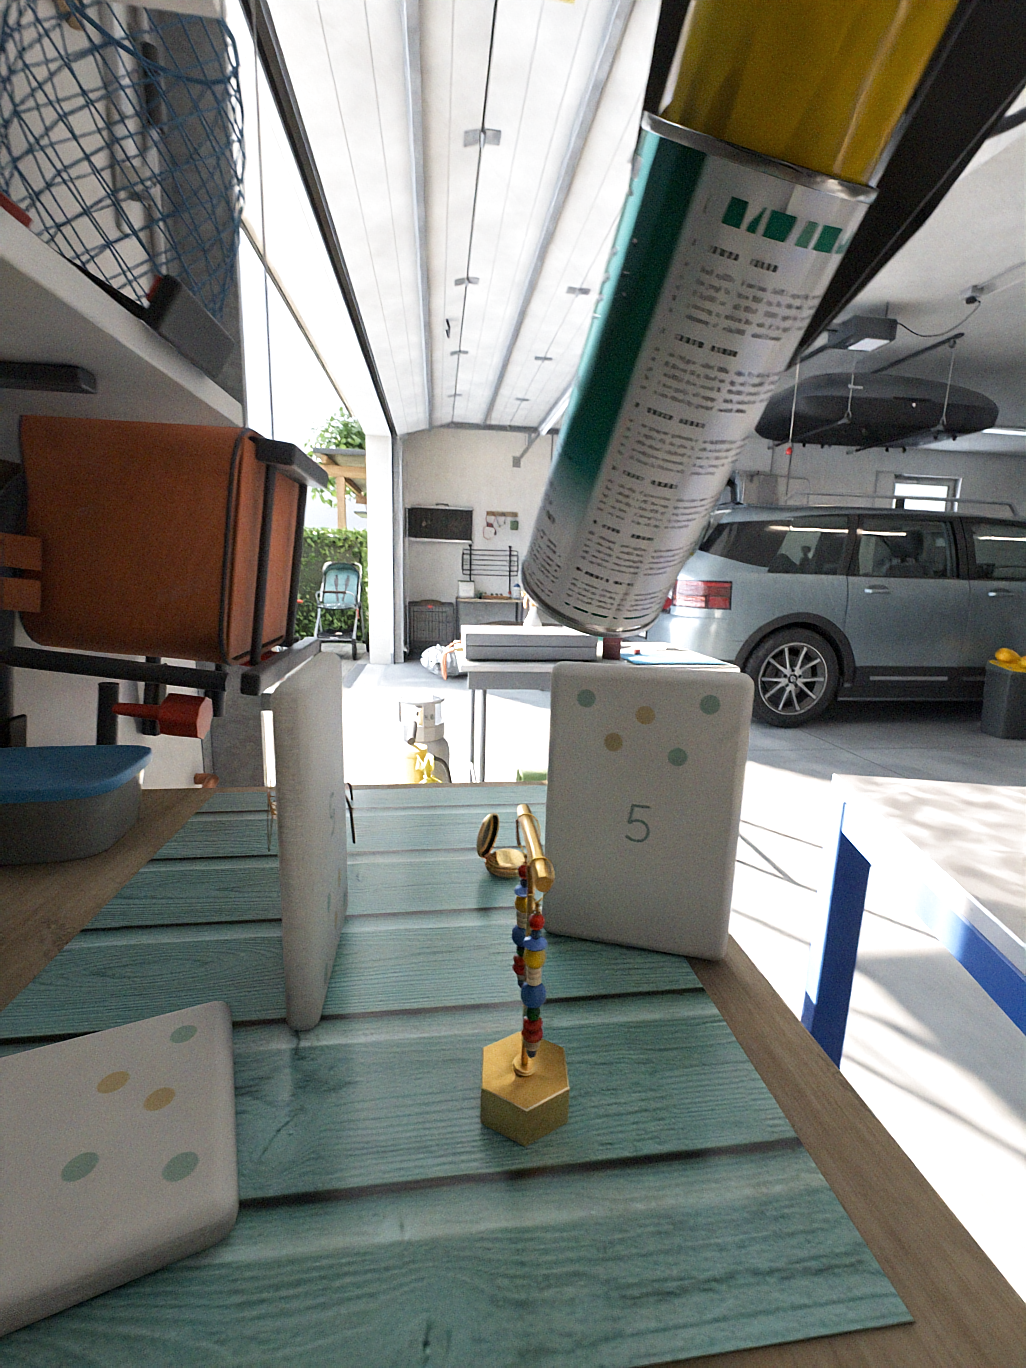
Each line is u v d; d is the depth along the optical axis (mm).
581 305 3183
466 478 7026
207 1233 190
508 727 3885
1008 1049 1328
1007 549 8192
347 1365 167
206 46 963
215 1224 191
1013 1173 1049
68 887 406
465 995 313
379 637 6156
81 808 533
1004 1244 936
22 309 290
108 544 567
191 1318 177
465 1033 287
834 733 3983
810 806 2702
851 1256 198
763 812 2617
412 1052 275
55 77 695
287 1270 189
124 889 403
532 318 3368
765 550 3873
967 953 368
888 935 1740
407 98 1688
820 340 4281
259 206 2097
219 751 1179
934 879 405
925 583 4015
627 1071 268
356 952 345
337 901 337
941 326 3984
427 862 452
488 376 4414
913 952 1664
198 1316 177
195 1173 202
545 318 3362
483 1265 192
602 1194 215
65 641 603
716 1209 211
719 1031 294
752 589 3842
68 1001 300
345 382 4110
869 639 4014
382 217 2240
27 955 336
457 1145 232
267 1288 184
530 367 4188
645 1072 268
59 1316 176
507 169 2115
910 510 4116
